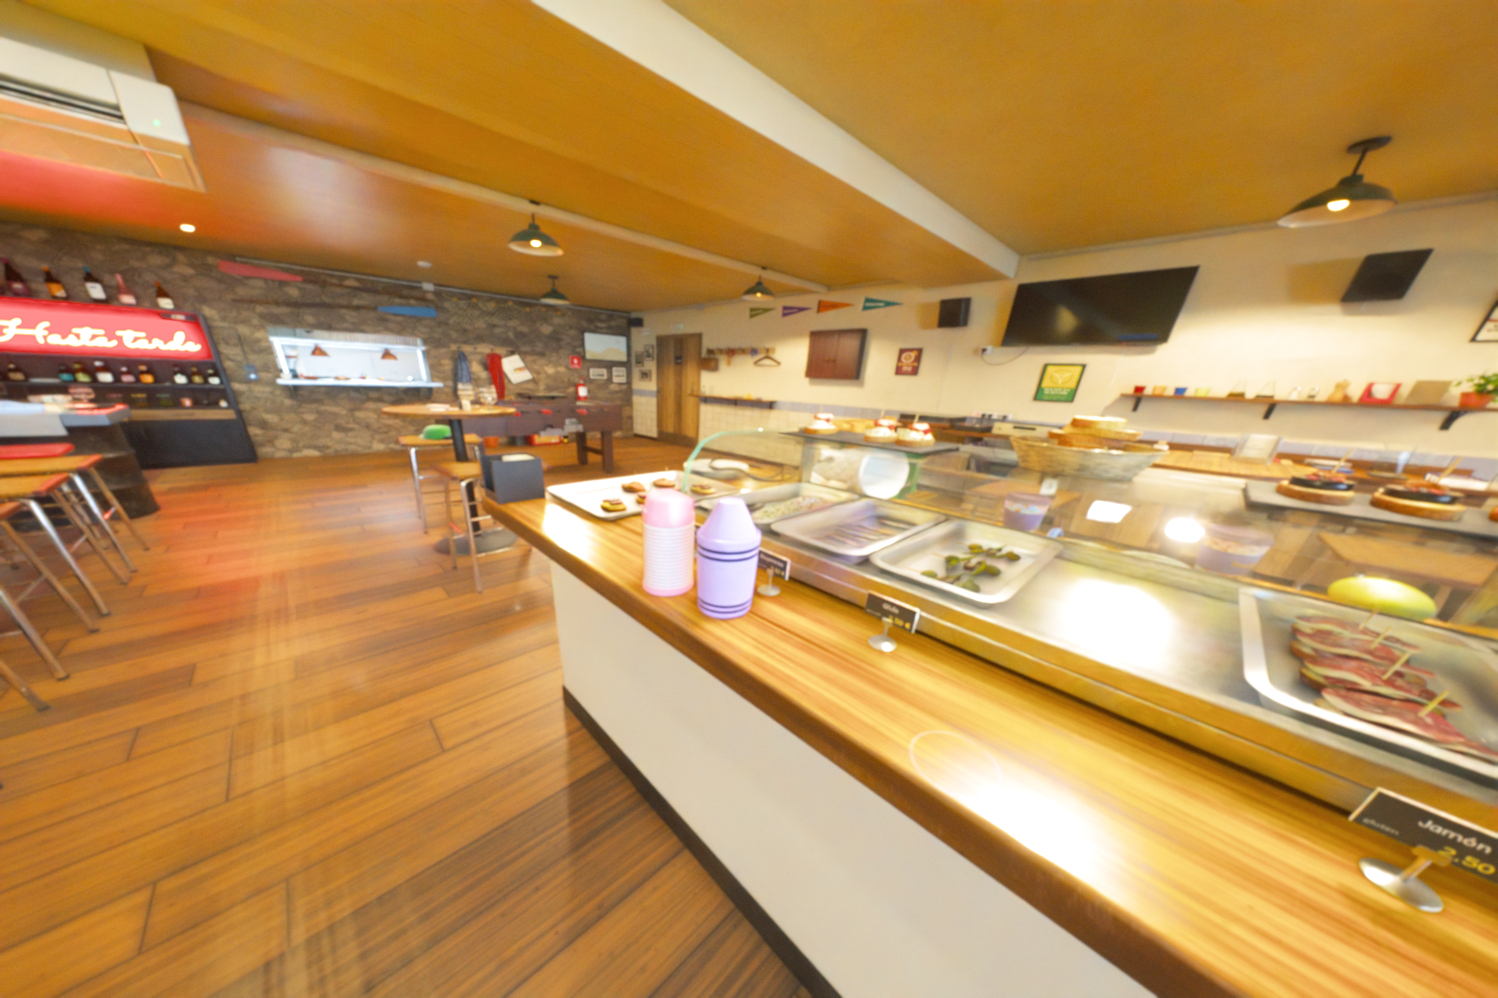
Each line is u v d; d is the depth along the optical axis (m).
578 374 6.772
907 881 0.560
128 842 0.975
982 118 1.668
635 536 0.850
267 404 4.669
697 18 1.260
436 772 1.175
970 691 0.455
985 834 0.317
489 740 1.283
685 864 0.979
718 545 0.524
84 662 1.533
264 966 0.785
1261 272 2.565
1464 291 2.149
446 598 2.059
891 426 0.756
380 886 0.913
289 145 1.918
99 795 1.075
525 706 1.419
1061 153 1.888
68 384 3.662
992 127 1.722
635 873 0.957
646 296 5.507
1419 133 1.645
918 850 0.535
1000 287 3.473
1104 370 3.152
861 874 0.618
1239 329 2.672
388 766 1.186
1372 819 0.289
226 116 1.778
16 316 3.541
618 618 0.995
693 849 0.986
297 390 4.784
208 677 1.487
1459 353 2.195
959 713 0.423
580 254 3.681
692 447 6.688
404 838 1.008
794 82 1.512
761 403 5.507
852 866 0.628
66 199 2.879
